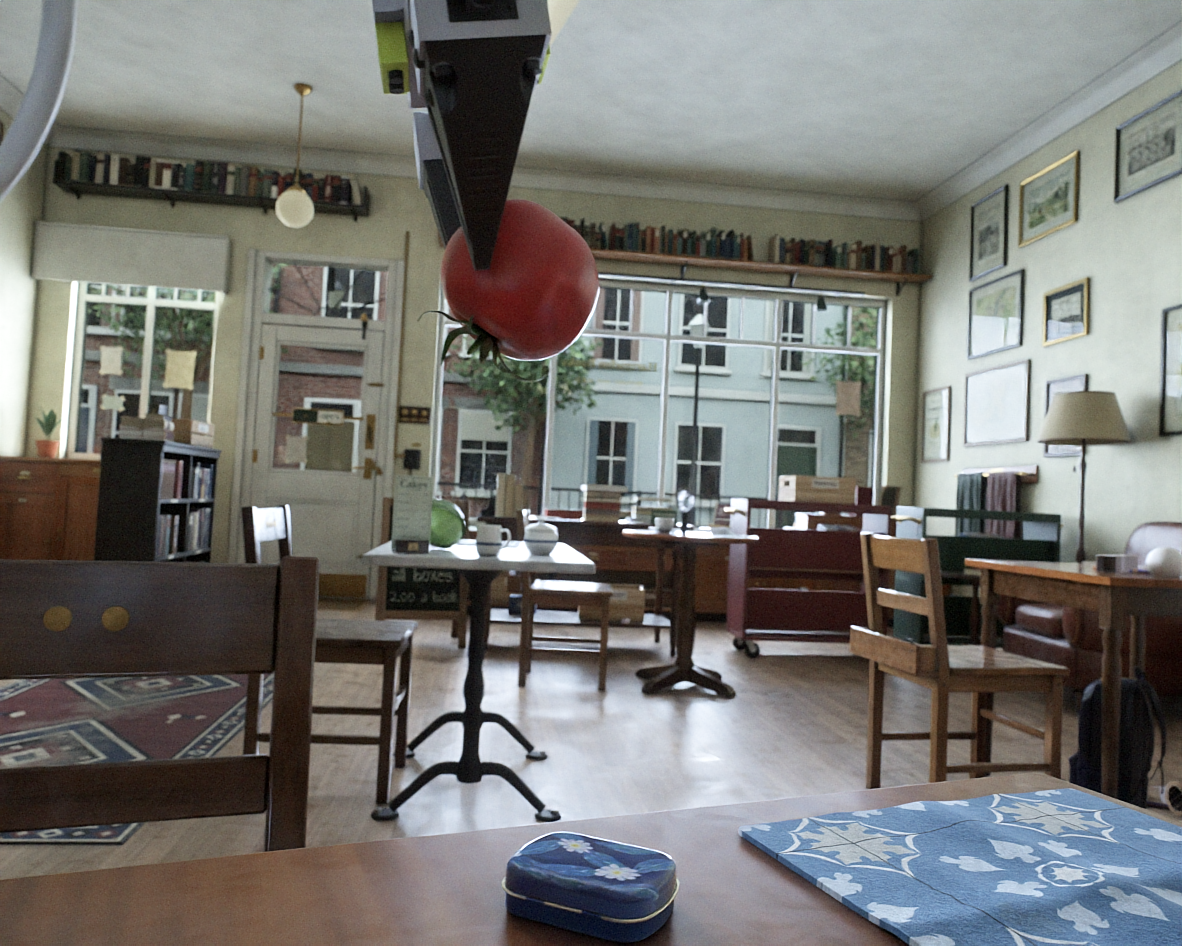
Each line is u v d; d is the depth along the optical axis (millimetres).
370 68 5755
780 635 5397
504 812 2544
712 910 335
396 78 335
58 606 773
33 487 6478
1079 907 344
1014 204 6489
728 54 5368
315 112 6472
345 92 6122
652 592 6851
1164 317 4952
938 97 5798
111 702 3550
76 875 339
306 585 843
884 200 7726
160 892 328
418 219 7364
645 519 5572
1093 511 5475
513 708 3787
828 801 467
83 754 2873
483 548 2453
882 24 4960
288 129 6805
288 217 5937
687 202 7643
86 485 6529
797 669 5019
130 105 6496
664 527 4391
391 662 2590
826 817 433
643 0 4830
